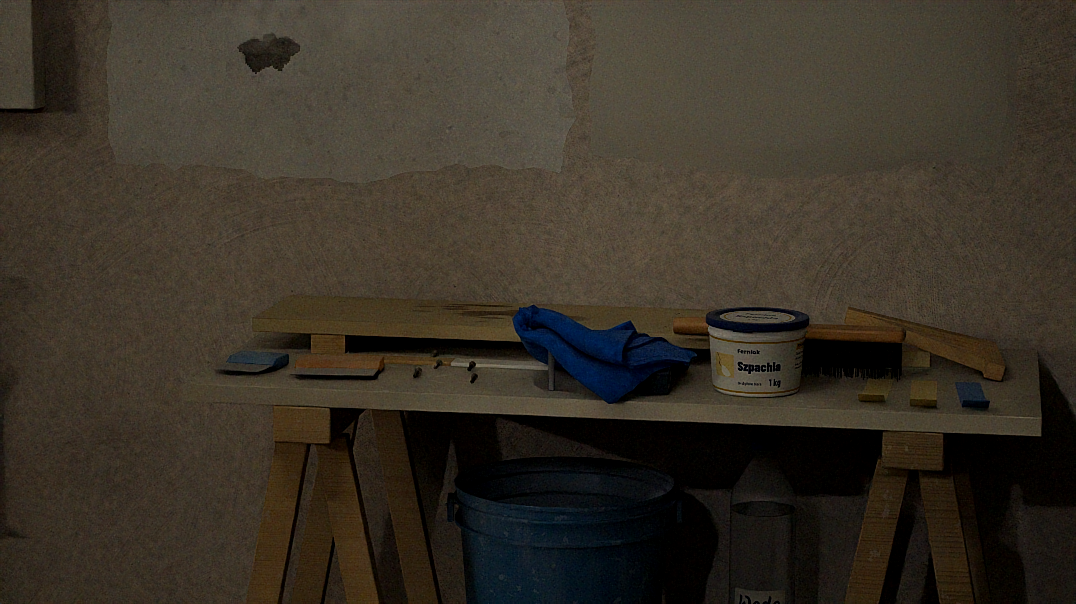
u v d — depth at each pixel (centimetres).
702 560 357.0
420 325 334.8
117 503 369.5
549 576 323.3
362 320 336.9
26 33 355.7
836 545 353.6
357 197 356.6
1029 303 344.1
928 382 321.1
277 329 338.2
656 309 346.1
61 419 368.8
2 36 356.4
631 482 344.2
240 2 354.2
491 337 333.4
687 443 354.6
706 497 355.4
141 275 363.4
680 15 344.8
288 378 321.6
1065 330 343.9
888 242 345.8
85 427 368.4
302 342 344.8
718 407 307.9
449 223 355.1
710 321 313.1
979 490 349.2
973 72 339.8
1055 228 341.9
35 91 357.4
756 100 345.0
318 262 359.0
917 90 341.4
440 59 351.0
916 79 341.2
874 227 345.7
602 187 350.8
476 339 333.8
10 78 357.2
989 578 350.9
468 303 349.8
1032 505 348.3
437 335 334.6
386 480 352.8
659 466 355.8
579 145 350.4
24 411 369.6
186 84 357.3
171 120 358.5
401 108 353.0
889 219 345.3
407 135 353.5
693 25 344.8
